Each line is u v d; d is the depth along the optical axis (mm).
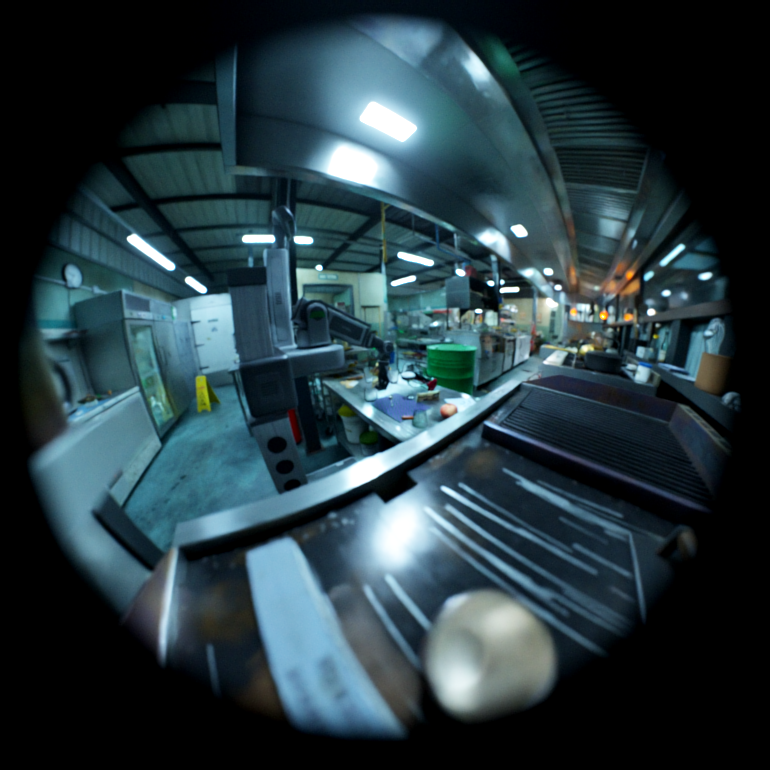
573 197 755
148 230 1503
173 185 1027
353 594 137
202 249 2828
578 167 448
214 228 2278
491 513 225
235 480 1253
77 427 53
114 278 1125
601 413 412
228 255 3658
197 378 2501
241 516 214
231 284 371
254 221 2593
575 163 451
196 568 131
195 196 1387
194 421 2188
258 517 219
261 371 451
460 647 71
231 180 1441
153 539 545
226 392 3501
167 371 1908
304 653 57
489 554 165
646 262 739
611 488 172
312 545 197
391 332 5546
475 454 365
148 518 659
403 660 70
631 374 604
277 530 226
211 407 2715
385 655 75
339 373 2302
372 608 122
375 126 561
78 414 465
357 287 4100
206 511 901
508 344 3577
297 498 265
